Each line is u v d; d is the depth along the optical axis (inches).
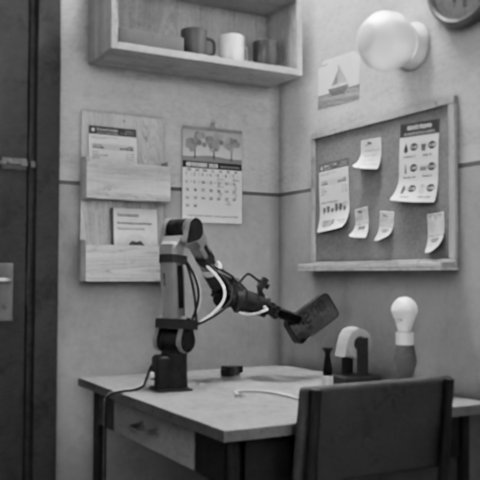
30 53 90.27
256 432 60.43
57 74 91.11
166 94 98.30
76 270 92.08
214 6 100.77
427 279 80.66
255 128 104.28
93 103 93.73
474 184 75.36
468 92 76.29
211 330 100.23
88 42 93.54
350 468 63.66
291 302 102.51
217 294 86.52
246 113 103.70
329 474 62.71
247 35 103.38
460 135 77.09
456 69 77.75
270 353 104.27
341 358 92.96
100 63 93.25
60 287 91.11
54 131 90.73
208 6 100.76
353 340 83.64
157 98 97.70
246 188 103.34
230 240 101.95
